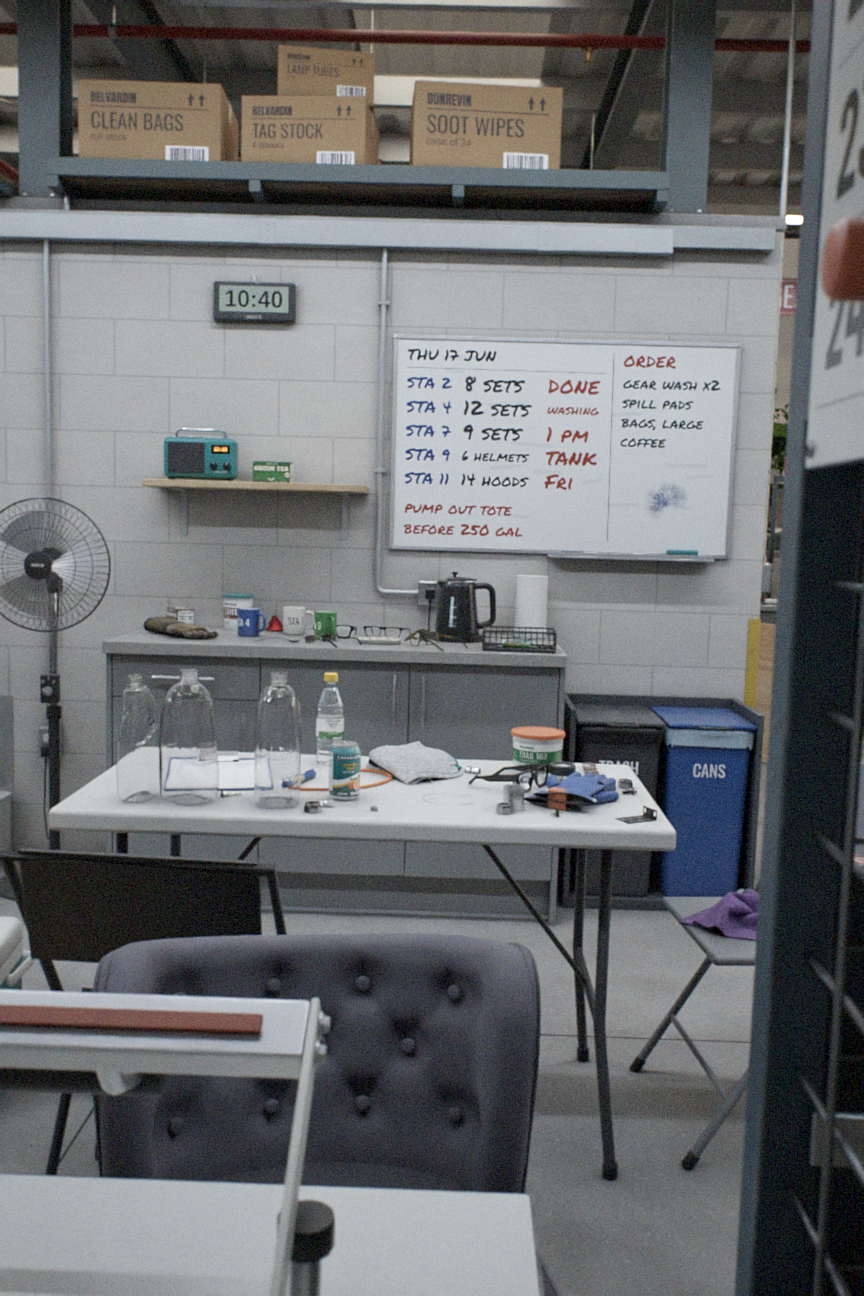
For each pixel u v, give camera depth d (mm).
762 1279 474
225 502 4192
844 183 379
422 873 3732
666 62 4152
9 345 4145
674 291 4079
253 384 4143
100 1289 594
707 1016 3072
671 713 4050
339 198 4117
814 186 433
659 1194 2237
